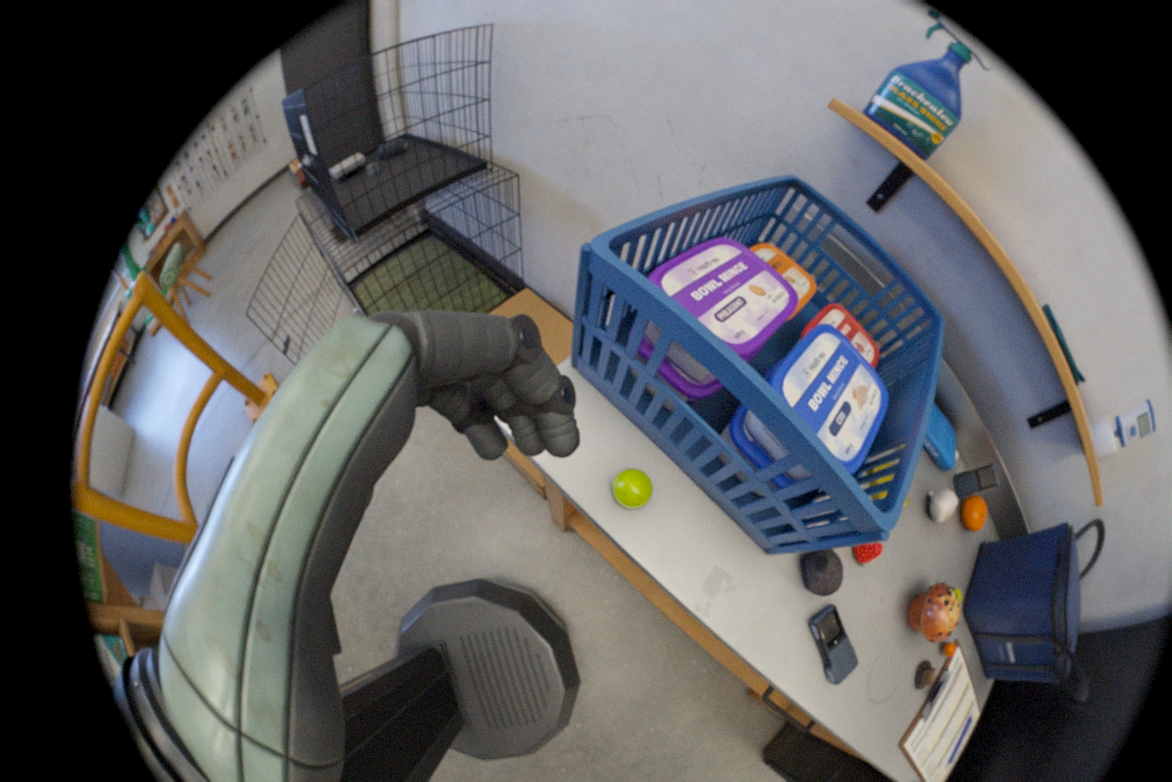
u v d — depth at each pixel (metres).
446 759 0.883
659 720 1.079
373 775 0.288
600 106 0.458
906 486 0.212
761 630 0.338
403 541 1.057
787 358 0.248
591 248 0.205
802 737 0.995
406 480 1.108
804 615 0.351
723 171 0.471
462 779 0.872
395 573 1.024
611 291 0.292
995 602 0.343
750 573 0.351
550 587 1.130
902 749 0.327
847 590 0.370
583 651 1.097
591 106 0.466
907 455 0.238
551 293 1.225
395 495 1.087
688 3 0.148
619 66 0.342
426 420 1.173
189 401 0.826
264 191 1.246
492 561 1.111
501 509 1.158
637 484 0.311
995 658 0.359
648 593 0.933
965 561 0.439
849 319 0.389
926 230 0.302
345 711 0.316
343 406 0.051
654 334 0.286
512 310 1.163
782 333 0.439
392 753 0.367
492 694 0.781
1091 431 0.165
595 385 0.358
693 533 0.349
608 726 1.042
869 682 0.347
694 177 0.519
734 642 0.329
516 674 0.811
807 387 0.247
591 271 0.224
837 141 0.289
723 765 1.065
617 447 0.355
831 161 0.327
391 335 0.062
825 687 0.335
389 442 0.064
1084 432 0.166
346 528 0.056
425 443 1.153
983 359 0.361
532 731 0.775
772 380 0.239
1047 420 0.287
